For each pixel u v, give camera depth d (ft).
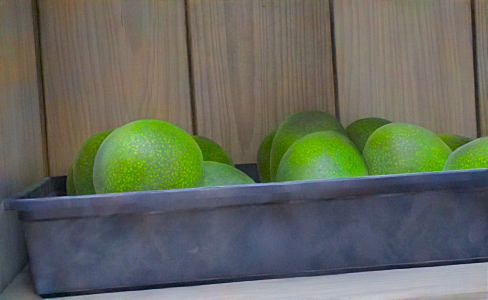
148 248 1.848
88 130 2.965
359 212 1.895
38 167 2.758
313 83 3.040
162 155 1.844
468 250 1.935
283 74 3.029
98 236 1.831
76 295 1.850
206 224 1.862
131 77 2.976
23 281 2.077
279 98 3.029
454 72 3.090
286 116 3.032
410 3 3.070
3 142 2.132
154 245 1.853
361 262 1.908
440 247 1.932
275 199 1.862
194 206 1.842
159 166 1.837
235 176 2.110
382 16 3.060
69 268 1.836
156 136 1.863
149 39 2.980
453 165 1.988
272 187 1.834
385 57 3.064
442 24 3.083
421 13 3.074
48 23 2.945
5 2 2.318
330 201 1.884
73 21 2.954
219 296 1.746
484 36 3.099
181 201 1.838
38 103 2.865
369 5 3.055
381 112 3.066
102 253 1.839
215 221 1.862
